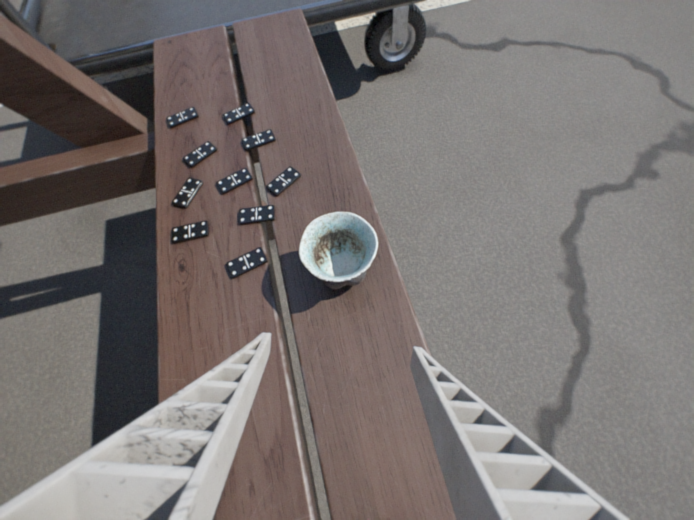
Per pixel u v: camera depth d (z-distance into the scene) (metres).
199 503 0.078
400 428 0.295
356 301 0.349
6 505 0.067
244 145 0.449
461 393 0.131
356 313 0.343
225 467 0.099
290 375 0.331
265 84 0.508
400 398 0.306
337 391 0.312
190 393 0.110
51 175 0.504
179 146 0.462
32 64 0.411
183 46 0.563
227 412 0.101
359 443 0.292
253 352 0.140
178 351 0.337
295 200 0.410
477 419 0.121
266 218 0.396
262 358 0.143
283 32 0.564
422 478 0.278
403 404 0.304
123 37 0.830
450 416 0.112
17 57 0.401
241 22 0.584
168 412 0.101
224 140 0.462
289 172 0.424
